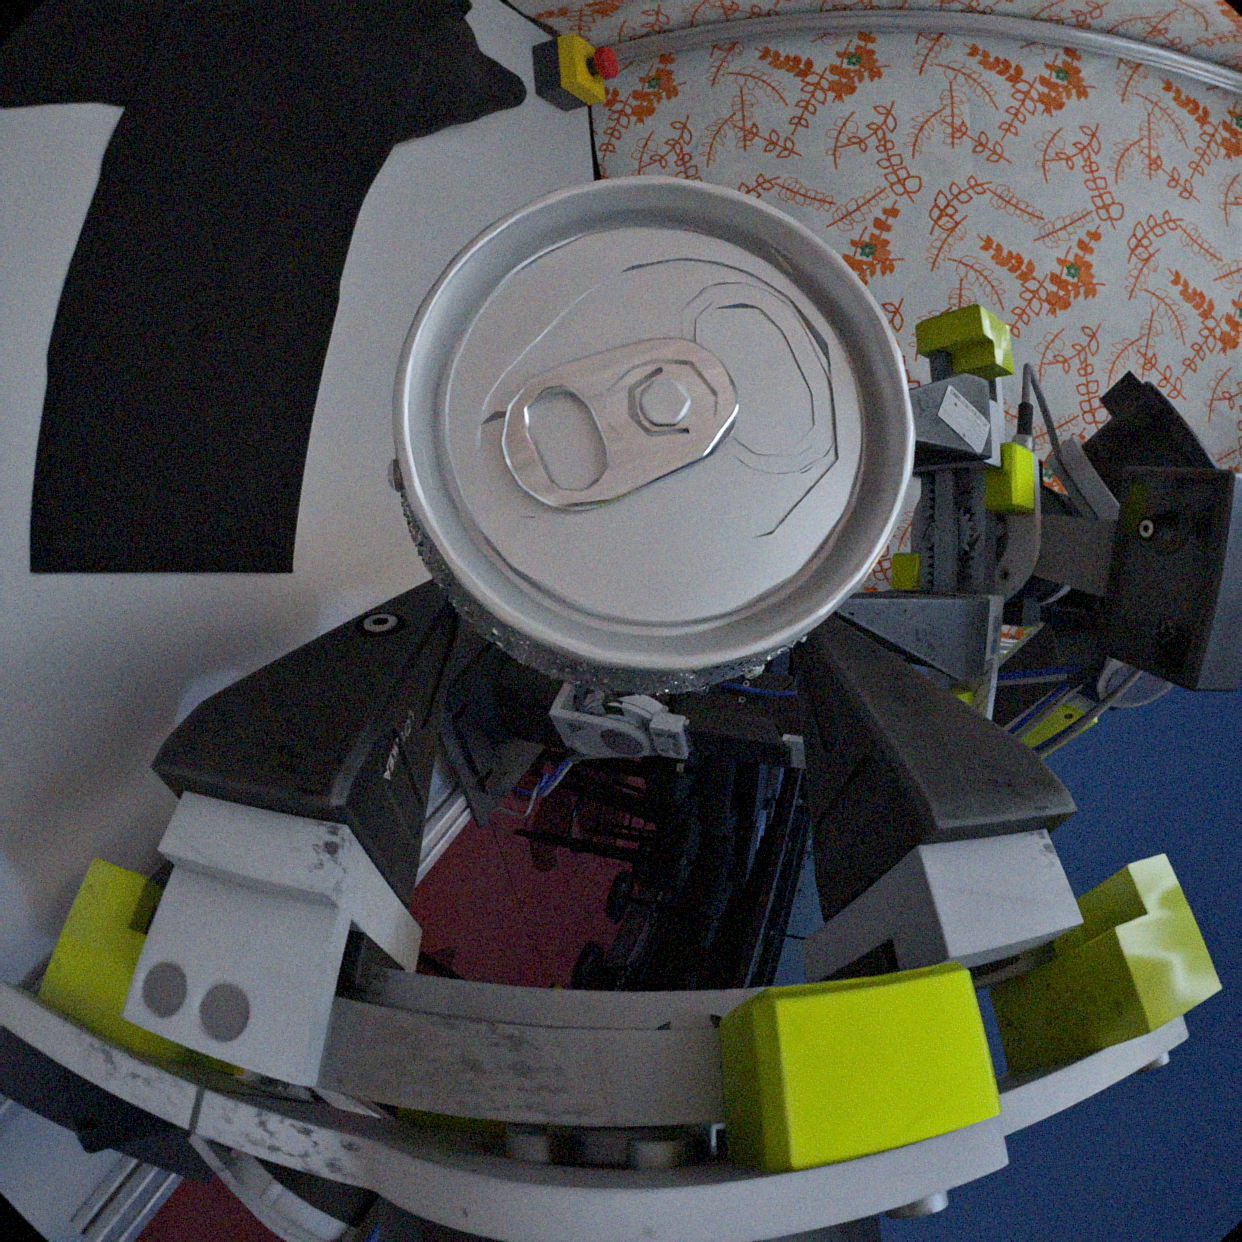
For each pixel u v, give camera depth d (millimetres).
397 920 64
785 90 432
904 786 59
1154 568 122
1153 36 194
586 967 3199
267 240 231
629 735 420
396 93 247
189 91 143
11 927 131
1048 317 452
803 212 508
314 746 53
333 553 338
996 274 451
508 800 2270
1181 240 326
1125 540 134
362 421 341
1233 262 301
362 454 347
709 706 407
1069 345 457
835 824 78
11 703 148
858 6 327
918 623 141
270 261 238
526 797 2414
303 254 257
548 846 2673
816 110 435
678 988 2978
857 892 66
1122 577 136
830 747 83
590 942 3388
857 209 482
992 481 157
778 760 387
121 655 205
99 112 111
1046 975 54
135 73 113
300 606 317
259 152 201
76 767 180
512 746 503
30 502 150
